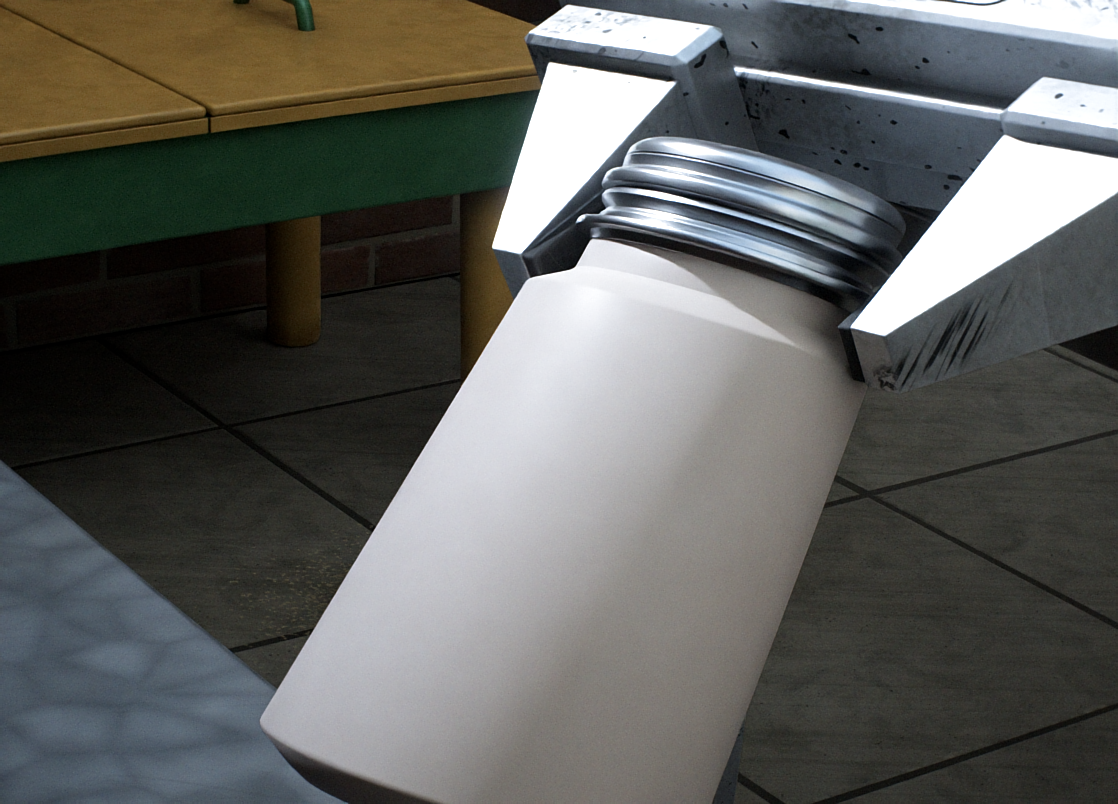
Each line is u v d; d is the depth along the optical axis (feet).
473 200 7.740
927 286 0.983
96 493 7.952
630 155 1.040
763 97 1.159
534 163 1.115
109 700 1.922
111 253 9.086
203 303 9.421
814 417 0.996
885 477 8.322
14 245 6.749
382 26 7.700
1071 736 6.721
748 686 1.012
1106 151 1.001
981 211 1.002
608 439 0.970
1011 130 1.024
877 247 1.011
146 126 6.715
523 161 1.118
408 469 8.225
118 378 8.861
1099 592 7.565
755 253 0.986
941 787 6.450
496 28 7.728
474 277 7.880
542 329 1.000
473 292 7.909
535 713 0.951
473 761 0.948
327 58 7.310
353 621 0.994
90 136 6.631
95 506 7.862
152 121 6.714
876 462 8.435
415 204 9.735
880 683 6.977
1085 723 6.791
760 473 0.982
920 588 7.545
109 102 6.792
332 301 9.677
